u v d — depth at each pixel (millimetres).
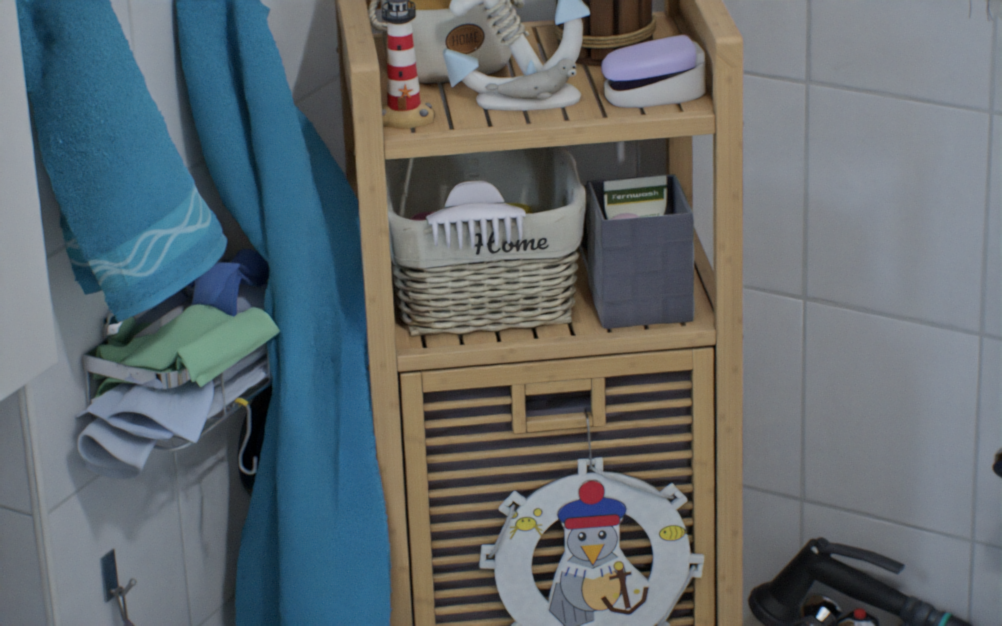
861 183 2915
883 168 2894
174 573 2870
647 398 2803
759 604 3114
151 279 2521
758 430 3110
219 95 2676
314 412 2772
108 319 2672
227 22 2672
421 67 2741
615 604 2867
